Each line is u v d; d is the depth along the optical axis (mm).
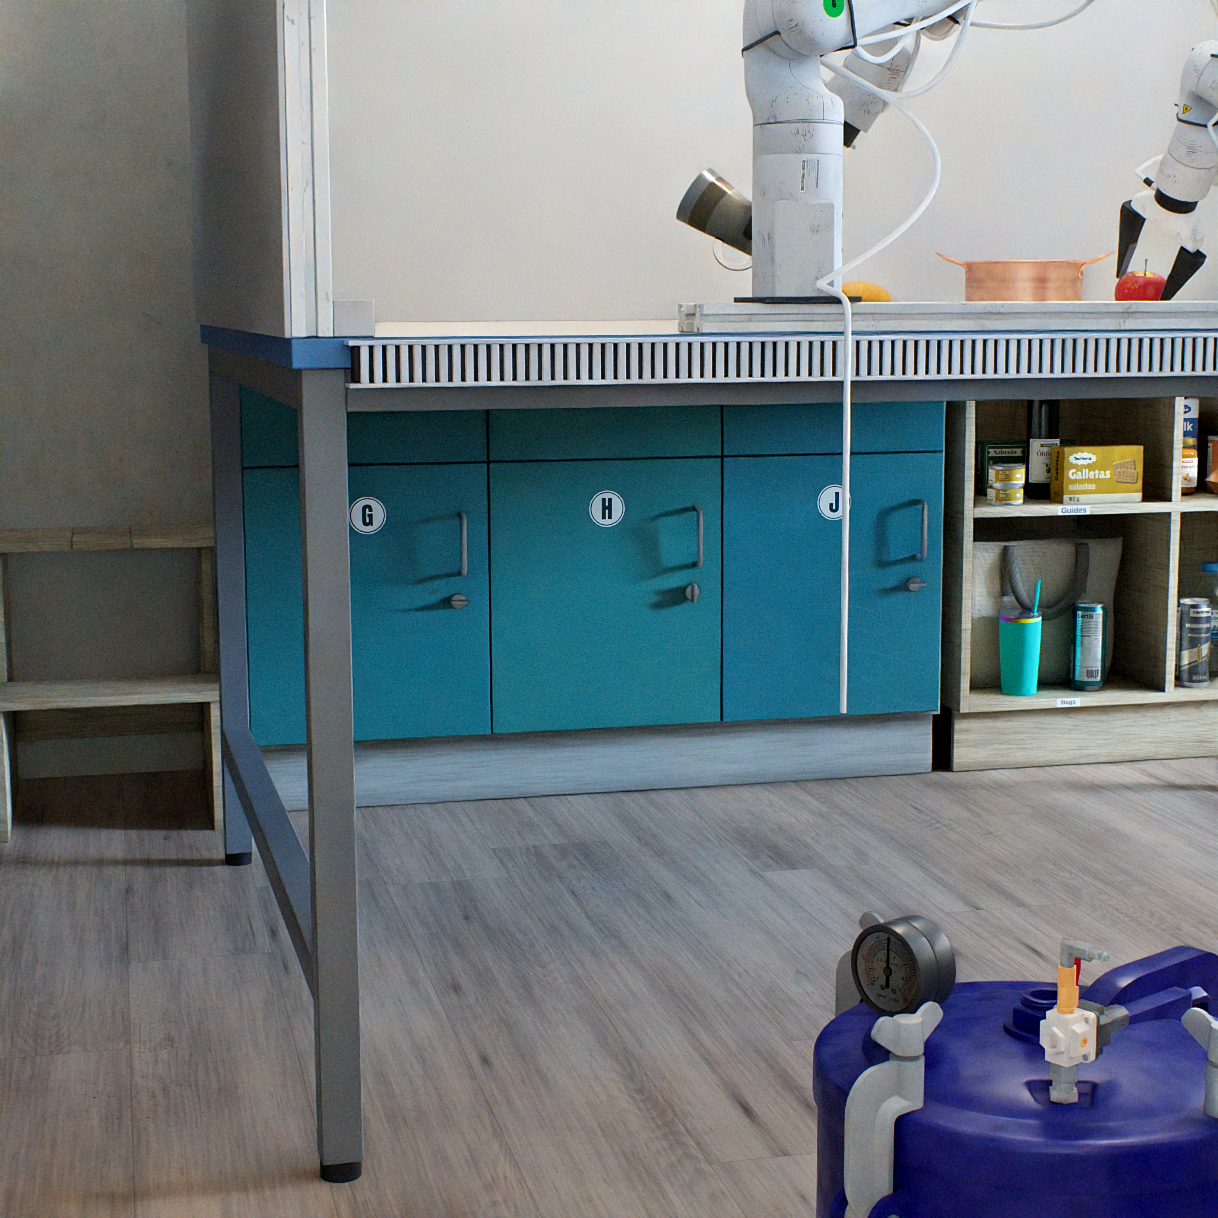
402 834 3480
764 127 2091
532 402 2042
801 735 3835
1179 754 4018
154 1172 2132
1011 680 3933
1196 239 2844
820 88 2114
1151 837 3437
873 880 3192
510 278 3321
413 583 3577
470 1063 2435
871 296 3059
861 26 2076
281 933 2938
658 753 3776
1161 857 3314
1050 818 3566
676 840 3434
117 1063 2438
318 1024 2078
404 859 3324
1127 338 2151
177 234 3822
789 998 2656
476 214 3293
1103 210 3564
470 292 3308
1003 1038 1367
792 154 2078
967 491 3807
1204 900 3076
